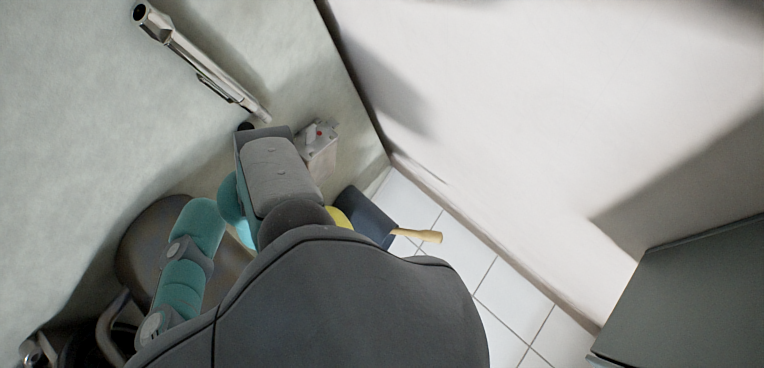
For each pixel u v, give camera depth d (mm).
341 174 564
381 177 720
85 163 231
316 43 364
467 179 519
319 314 76
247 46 297
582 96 213
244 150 127
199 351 80
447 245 705
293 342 75
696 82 150
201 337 82
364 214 582
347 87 453
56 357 247
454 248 703
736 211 188
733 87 138
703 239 216
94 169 239
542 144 291
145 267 276
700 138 171
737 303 155
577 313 664
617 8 152
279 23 312
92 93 214
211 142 317
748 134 148
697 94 154
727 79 138
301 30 338
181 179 309
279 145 127
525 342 659
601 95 201
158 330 145
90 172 237
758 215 173
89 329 280
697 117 163
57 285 255
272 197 101
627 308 267
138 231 283
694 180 196
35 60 179
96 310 298
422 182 741
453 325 87
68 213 237
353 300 79
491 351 664
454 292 97
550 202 372
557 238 443
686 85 155
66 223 239
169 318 147
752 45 120
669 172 207
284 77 351
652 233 273
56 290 256
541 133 279
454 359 81
